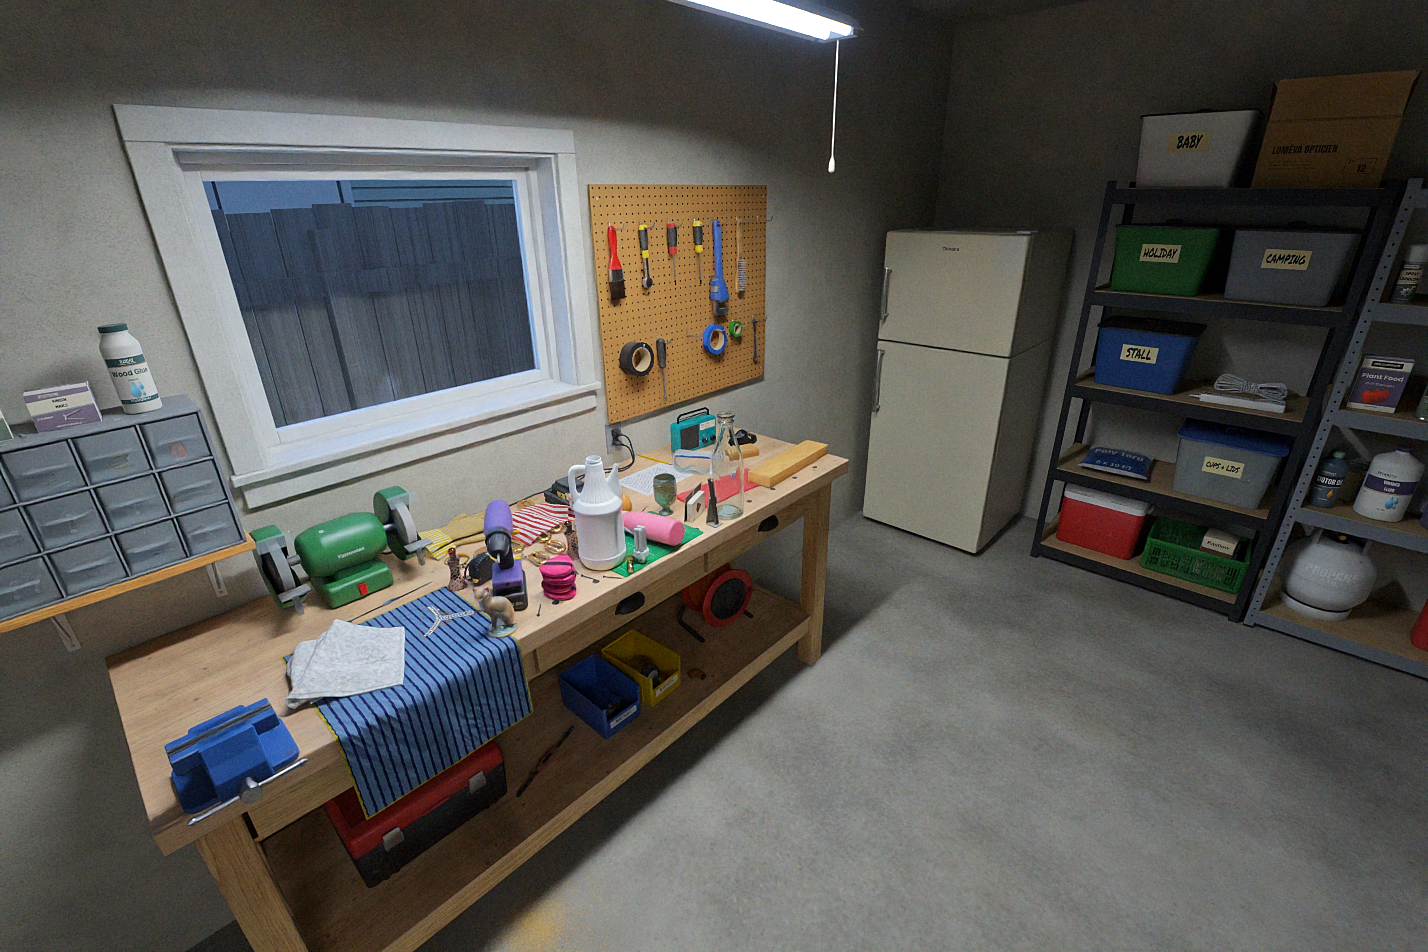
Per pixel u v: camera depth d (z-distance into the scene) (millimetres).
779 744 2224
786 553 3350
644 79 1946
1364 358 2294
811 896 1730
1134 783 2037
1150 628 2771
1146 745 2178
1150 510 3080
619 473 2194
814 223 2778
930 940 1616
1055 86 3009
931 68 3157
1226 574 2829
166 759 1072
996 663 2587
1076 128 3006
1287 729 2222
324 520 1594
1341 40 2333
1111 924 1637
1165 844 1838
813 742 2229
